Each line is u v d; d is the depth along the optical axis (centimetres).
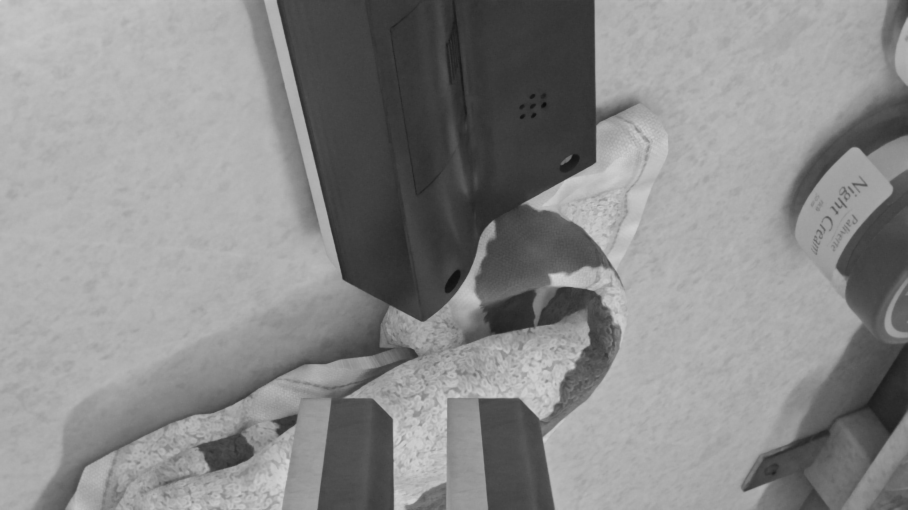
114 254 35.7
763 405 60.4
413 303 36.8
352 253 36.8
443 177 34.2
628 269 47.6
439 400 39.7
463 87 34.1
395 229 34.6
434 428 39.8
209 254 37.4
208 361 40.5
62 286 35.6
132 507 38.9
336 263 38.0
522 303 43.1
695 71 41.7
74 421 39.5
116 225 35.0
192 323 39.0
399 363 43.9
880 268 46.4
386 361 43.1
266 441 41.0
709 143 44.7
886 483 59.7
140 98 32.5
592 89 37.3
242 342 40.6
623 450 57.0
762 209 49.0
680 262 48.9
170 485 38.9
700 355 54.4
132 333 38.1
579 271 39.3
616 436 55.8
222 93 33.6
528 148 37.5
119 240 35.4
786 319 55.7
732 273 51.1
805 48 43.5
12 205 32.9
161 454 41.0
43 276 35.0
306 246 39.0
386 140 31.9
